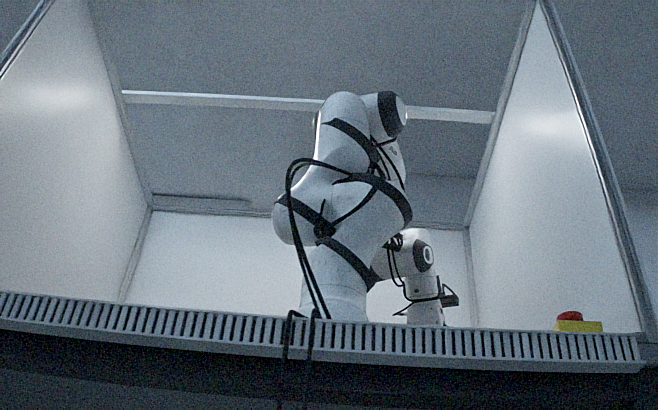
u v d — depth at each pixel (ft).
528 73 4.882
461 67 8.182
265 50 8.184
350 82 8.515
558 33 4.083
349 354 2.361
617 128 8.782
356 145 3.773
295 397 2.461
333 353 2.363
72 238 5.055
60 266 4.845
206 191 10.506
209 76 8.580
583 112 3.503
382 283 6.518
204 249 6.751
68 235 4.973
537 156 4.543
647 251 8.874
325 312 2.558
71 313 2.428
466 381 2.412
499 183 5.678
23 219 4.199
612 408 2.422
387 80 8.444
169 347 2.429
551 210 4.148
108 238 5.887
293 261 6.678
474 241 6.625
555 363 2.340
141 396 3.003
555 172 4.110
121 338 2.404
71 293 5.079
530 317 4.438
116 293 6.177
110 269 5.980
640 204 9.511
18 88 3.999
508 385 2.401
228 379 2.395
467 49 7.951
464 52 7.991
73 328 2.376
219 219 7.039
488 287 5.830
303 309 2.759
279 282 6.493
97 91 5.376
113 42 8.198
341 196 3.488
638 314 2.636
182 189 10.506
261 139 9.473
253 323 2.433
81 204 5.205
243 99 5.819
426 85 8.463
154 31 8.032
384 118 4.238
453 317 6.256
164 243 6.788
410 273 4.943
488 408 2.449
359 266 3.205
